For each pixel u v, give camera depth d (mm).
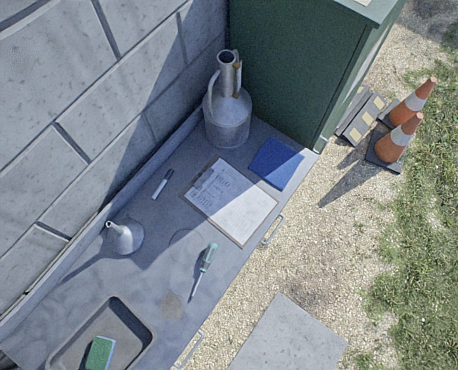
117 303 1040
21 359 975
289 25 938
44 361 972
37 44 582
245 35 1088
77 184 928
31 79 611
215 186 1205
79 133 816
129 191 1141
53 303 1035
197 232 1139
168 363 980
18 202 761
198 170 1233
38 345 988
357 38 830
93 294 1052
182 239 1130
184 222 1154
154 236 1132
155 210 1168
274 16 946
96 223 1071
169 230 1141
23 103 625
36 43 579
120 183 1133
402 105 2195
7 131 630
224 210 1170
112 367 966
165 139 1234
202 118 1312
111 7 674
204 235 1137
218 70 949
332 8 806
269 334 1786
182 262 1100
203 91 1271
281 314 1828
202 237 1135
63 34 615
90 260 1094
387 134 2122
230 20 1075
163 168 1233
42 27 573
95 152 917
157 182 1210
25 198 775
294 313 1832
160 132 1167
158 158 1184
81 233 1049
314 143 1333
